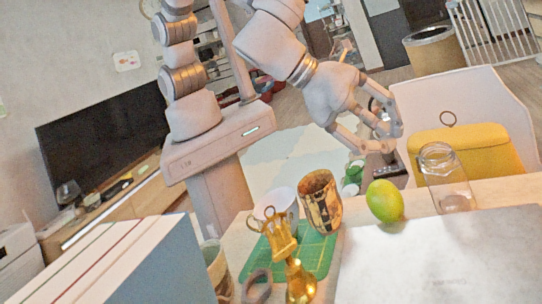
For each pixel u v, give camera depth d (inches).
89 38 96.62
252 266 20.45
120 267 9.74
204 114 33.80
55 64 85.29
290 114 139.94
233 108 40.31
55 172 70.67
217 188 32.93
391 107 18.45
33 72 79.93
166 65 34.08
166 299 9.97
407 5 250.99
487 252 15.11
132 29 112.51
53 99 81.99
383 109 60.86
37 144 75.62
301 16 19.22
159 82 34.32
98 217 68.30
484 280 13.88
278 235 17.20
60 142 73.54
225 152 31.67
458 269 14.78
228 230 25.44
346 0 161.26
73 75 88.61
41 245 62.31
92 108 82.87
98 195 70.68
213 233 32.46
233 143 32.13
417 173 28.04
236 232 24.81
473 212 17.75
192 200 33.38
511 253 14.65
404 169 48.53
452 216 17.99
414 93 38.38
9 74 75.24
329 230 20.51
